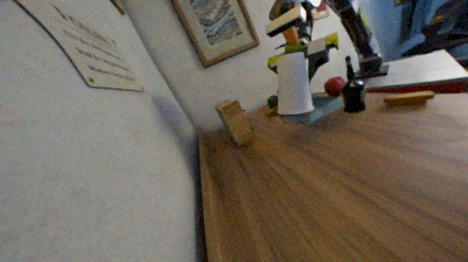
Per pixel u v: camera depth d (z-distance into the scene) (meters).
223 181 0.334
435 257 0.094
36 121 0.062
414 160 0.162
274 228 0.184
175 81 0.623
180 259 0.115
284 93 0.281
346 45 0.919
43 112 0.068
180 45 0.587
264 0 0.647
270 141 0.405
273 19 0.278
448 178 0.129
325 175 0.222
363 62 0.505
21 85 0.064
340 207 0.167
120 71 0.199
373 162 0.196
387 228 0.121
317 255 0.133
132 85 0.222
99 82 0.134
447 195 0.118
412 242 0.104
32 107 0.063
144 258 0.083
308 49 0.266
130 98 0.198
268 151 0.364
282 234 0.172
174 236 0.128
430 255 0.095
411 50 0.790
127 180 0.113
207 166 0.327
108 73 0.161
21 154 0.052
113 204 0.086
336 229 0.147
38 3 0.099
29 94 0.065
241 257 0.166
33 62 0.074
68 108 0.086
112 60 0.187
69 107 0.087
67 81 0.094
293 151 0.318
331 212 0.167
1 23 0.072
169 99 0.489
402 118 0.237
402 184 0.147
